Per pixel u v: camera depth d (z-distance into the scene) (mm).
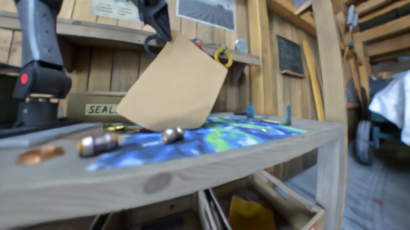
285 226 426
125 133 256
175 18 797
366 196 789
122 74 649
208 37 893
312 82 1355
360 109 2497
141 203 110
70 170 104
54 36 238
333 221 309
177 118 265
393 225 562
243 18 1061
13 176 82
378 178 967
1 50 427
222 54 666
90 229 270
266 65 937
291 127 331
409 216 606
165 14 284
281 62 1236
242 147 187
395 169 1059
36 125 188
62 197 85
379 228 553
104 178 100
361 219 619
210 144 199
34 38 196
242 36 1036
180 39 313
